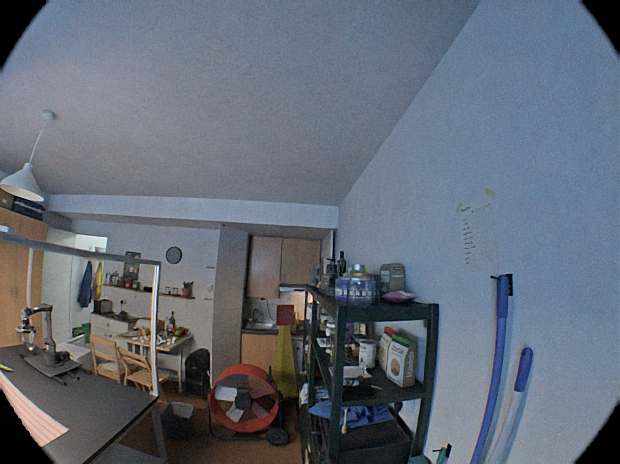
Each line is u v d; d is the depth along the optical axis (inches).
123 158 61.57
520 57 14.42
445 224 29.25
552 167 13.40
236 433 68.78
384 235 51.11
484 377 18.34
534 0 9.50
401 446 24.77
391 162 48.86
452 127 27.50
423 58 28.76
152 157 62.47
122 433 27.61
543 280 14.04
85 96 32.21
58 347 62.21
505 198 19.03
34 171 60.91
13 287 52.58
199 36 25.85
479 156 22.69
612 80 5.49
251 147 58.68
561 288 12.13
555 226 13.28
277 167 70.26
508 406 14.04
